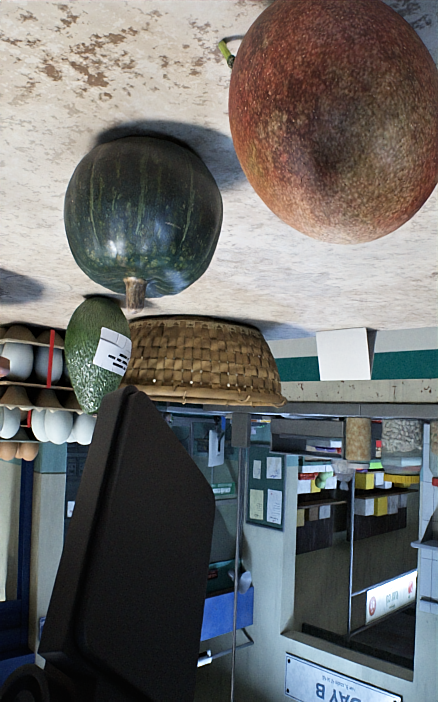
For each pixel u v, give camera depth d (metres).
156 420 0.101
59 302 0.610
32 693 0.074
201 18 0.162
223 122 0.222
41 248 0.409
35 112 0.219
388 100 0.120
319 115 0.124
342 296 0.509
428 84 0.125
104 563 0.080
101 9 0.160
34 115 0.221
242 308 0.590
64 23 0.166
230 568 5.809
